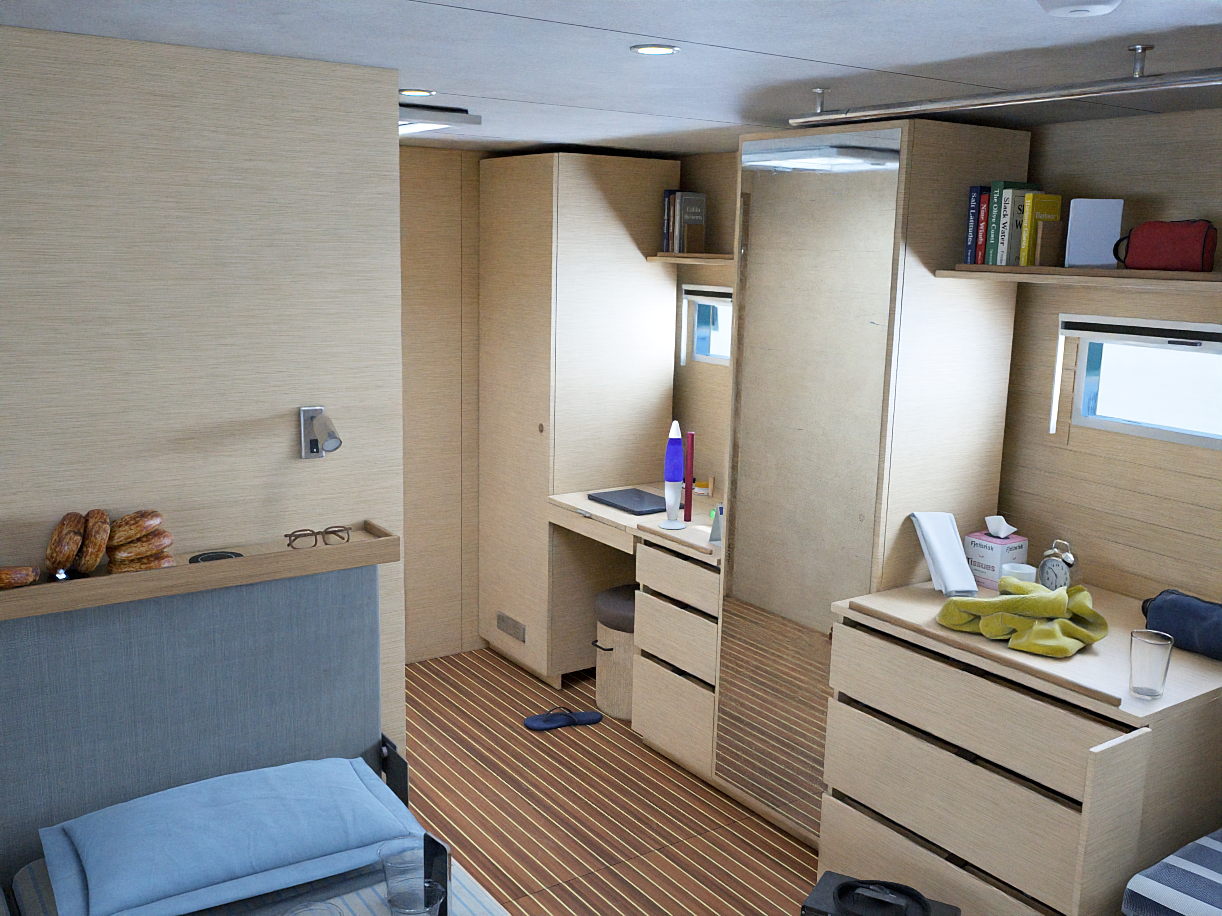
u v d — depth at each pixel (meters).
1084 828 2.052
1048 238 2.607
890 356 2.755
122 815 1.952
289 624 2.307
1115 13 1.591
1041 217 2.612
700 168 4.266
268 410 2.245
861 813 2.773
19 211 1.941
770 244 3.059
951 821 2.536
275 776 2.099
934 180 2.728
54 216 1.973
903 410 2.804
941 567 2.790
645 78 2.325
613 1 1.588
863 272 2.798
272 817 1.956
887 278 2.737
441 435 4.445
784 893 2.986
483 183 4.323
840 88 2.406
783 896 2.972
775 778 3.237
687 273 4.388
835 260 2.870
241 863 1.881
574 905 2.910
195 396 2.160
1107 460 2.895
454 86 2.515
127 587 1.991
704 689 3.483
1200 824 2.337
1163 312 2.732
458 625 4.636
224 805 1.982
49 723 2.075
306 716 2.363
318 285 2.260
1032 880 2.372
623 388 4.238
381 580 2.448
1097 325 2.822
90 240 2.011
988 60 2.009
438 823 3.302
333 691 2.389
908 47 1.897
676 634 3.569
